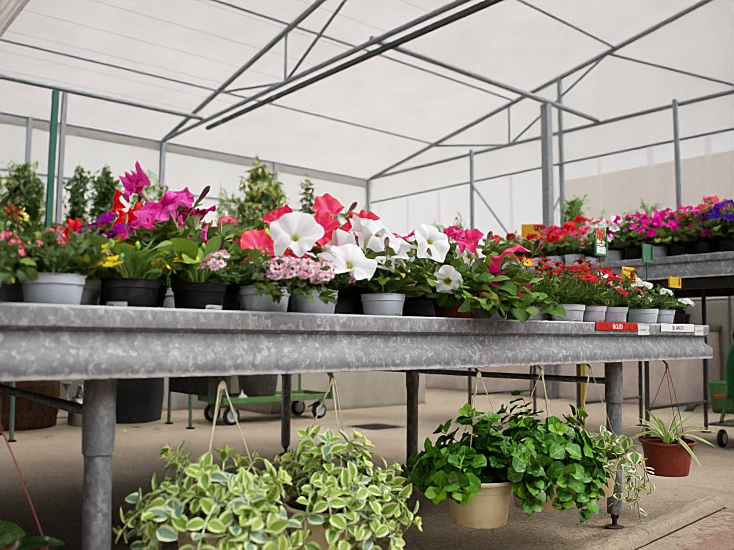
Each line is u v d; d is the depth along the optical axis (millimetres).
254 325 1376
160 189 8451
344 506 1371
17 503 2515
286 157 9888
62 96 7084
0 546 1031
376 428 4811
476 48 7649
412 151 10202
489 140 9242
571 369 7097
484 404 6547
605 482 1869
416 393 2985
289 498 1496
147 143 8765
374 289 1736
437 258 1785
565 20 7288
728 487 2869
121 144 8550
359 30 7073
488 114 9240
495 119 9184
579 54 8013
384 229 1774
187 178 9087
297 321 1440
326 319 1487
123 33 6612
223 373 1318
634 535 2059
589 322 2107
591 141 8083
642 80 7633
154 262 1370
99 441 1215
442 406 6343
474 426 1842
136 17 6409
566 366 7144
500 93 8742
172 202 1493
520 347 1897
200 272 1389
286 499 1496
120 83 7460
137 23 6496
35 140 7905
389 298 1667
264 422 5063
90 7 6180
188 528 1177
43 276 1176
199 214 1720
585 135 8147
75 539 2090
